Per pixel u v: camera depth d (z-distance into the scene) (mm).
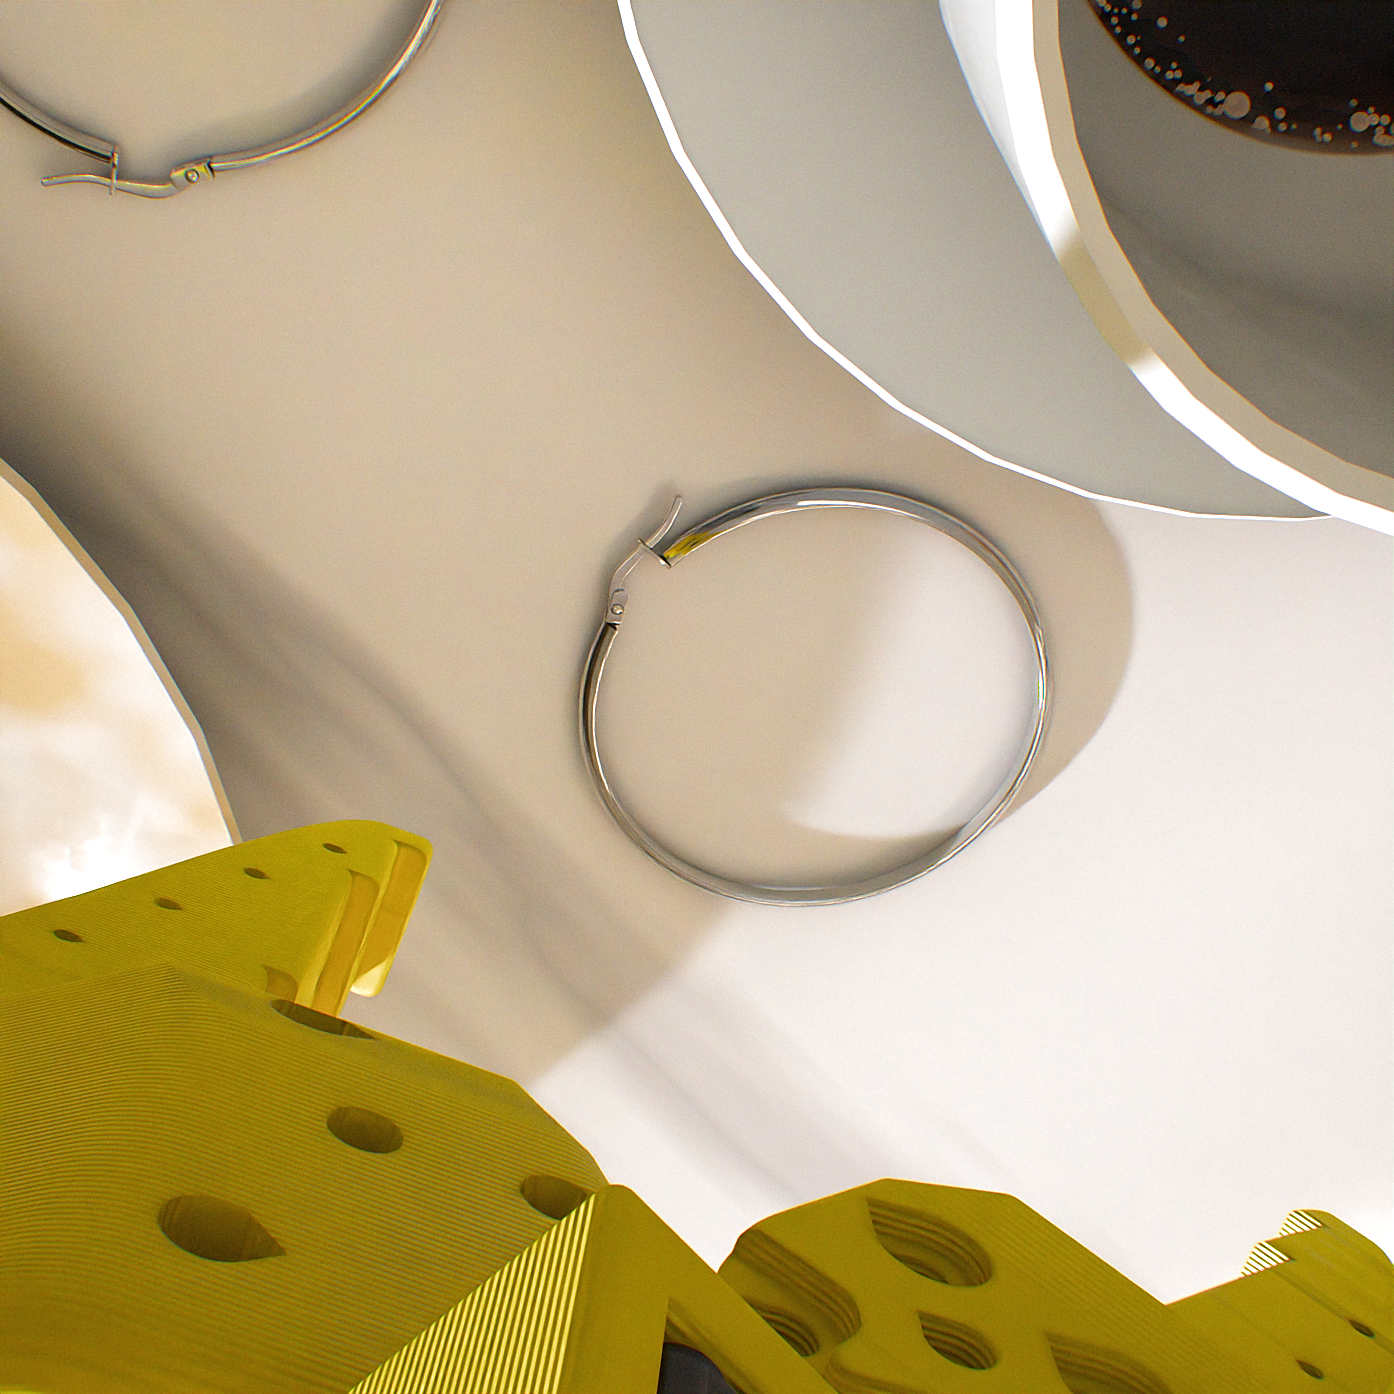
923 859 279
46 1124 98
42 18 227
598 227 242
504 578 259
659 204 242
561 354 248
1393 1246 316
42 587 235
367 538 255
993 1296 107
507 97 235
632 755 270
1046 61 166
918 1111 297
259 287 241
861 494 256
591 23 233
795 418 254
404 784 269
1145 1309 117
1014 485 260
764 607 264
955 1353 105
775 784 274
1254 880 287
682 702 268
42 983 131
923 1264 111
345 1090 104
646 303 246
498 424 251
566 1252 74
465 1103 106
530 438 252
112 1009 108
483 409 250
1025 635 268
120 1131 96
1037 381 238
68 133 230
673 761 271
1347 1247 167
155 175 235
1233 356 191
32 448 247
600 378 249
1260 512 243
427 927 278
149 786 247
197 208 237
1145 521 263
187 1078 101
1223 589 268
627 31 215
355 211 239
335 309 243
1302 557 268
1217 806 281
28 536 232
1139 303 175
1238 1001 295
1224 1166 307
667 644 264
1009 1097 298
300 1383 86
